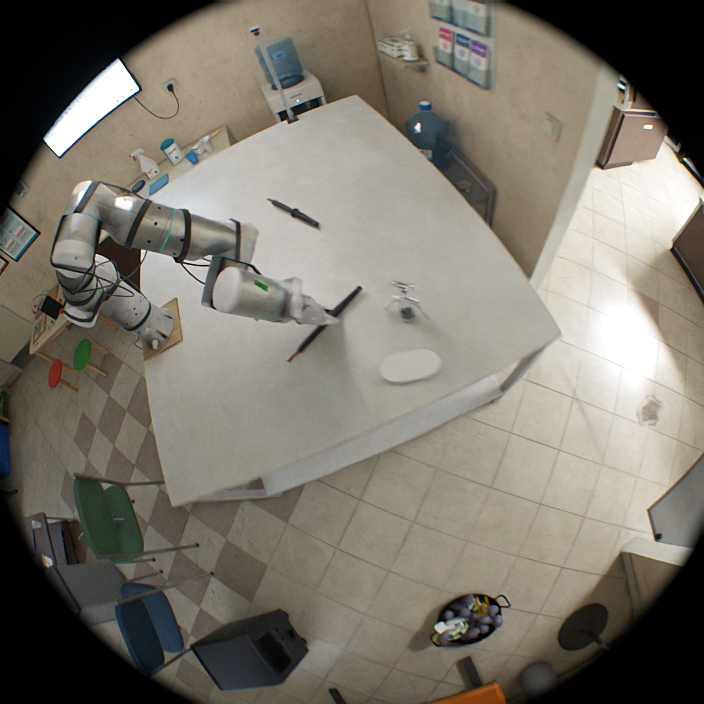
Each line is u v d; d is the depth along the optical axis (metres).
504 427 1.655
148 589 1.221
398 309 0.980
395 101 1.934
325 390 0.940
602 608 1.140
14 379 2.674
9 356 2.367
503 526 1.485
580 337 1.719
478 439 1.662
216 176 1.393
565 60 0.554
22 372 2.673
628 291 1.737
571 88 0.621
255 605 1.533
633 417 1.498
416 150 1.205
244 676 0.986
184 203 1.372
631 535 1.271
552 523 1.429
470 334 0.918
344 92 1.906
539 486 1.514
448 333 0.930
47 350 2.623
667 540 1.169
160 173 1.776
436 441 1.700
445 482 1.622
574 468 1.500
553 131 0.823
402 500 1.630
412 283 1.000
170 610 1.185
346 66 1.700
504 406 1.690
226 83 1.523
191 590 1.605
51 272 2.012
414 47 1.148
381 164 1.203
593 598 1.197
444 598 1.406
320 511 1.679
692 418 1.372
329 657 1.361
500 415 1.679
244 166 1.371
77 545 1.816
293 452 0.898
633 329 1.656
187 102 1.521
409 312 0.971
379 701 1.194
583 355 1.683
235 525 1.720
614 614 1.106
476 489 1.579
